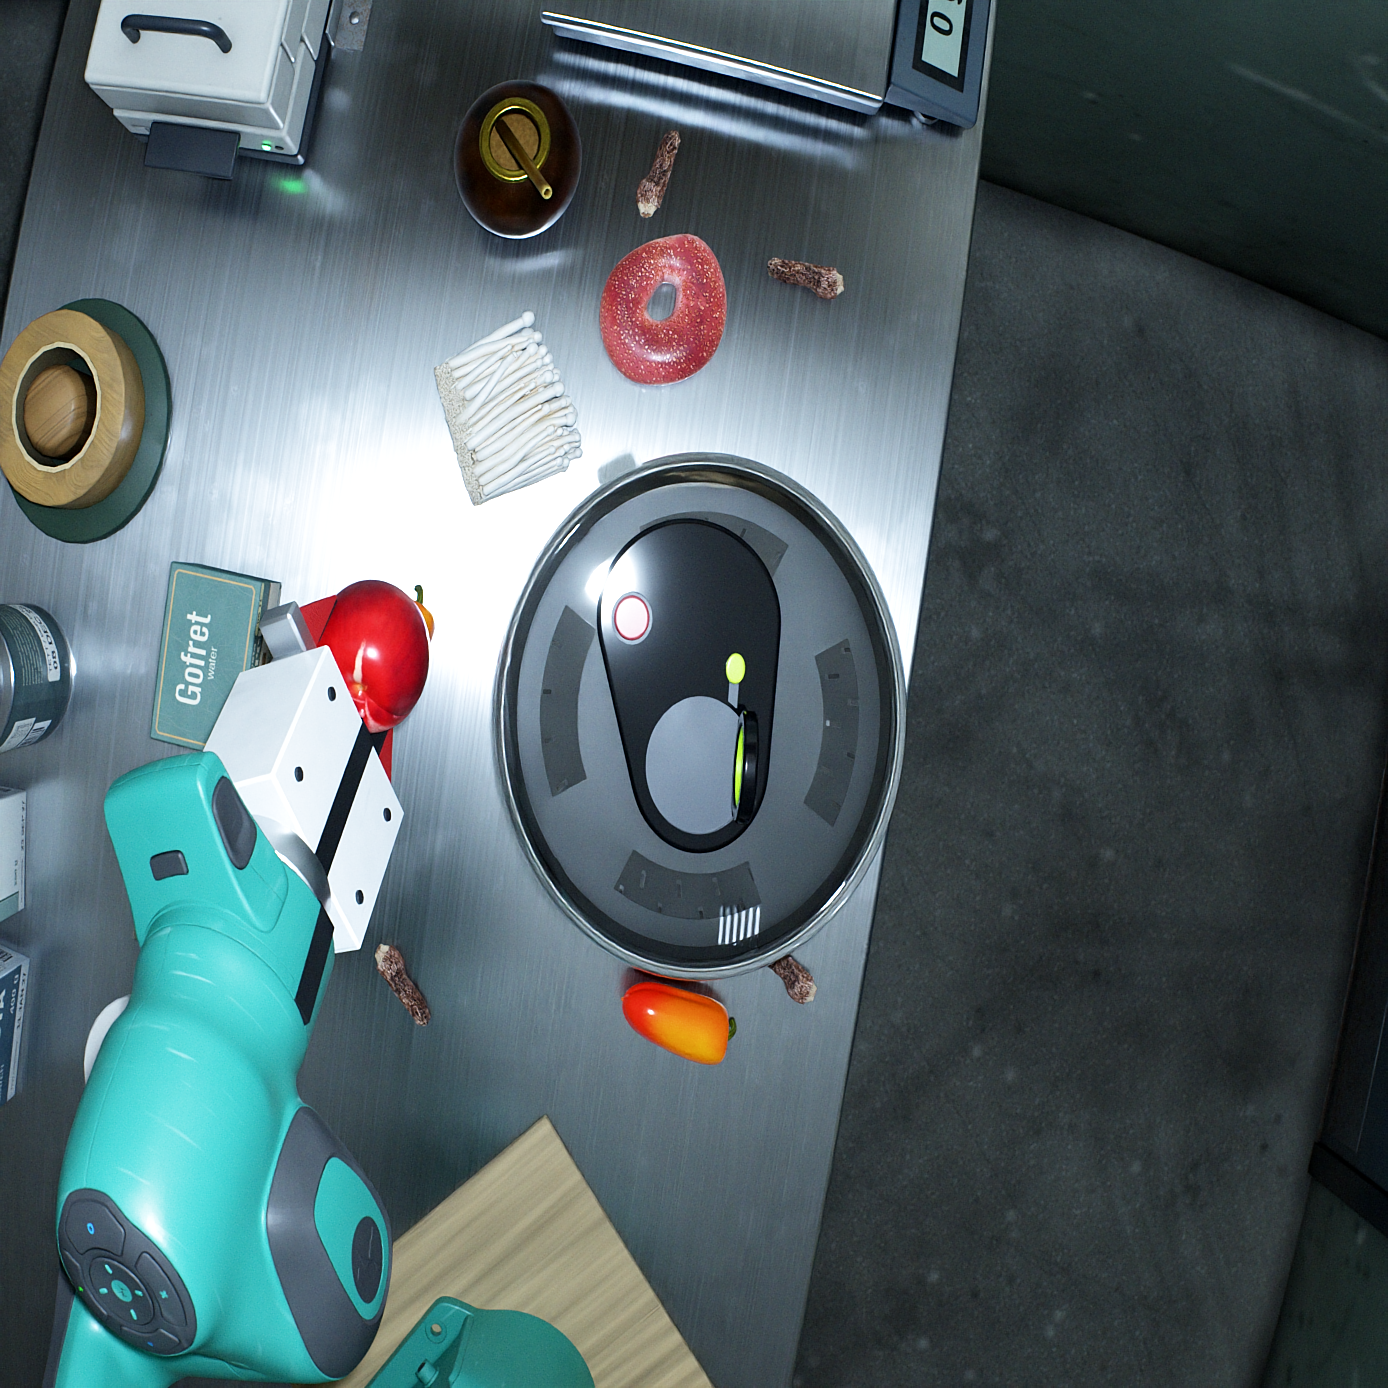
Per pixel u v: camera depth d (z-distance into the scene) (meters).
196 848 0.563
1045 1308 1.985
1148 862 1.953
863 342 0.976
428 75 0.940
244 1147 0.525
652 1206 1.003
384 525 0.958
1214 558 1.933
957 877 1.930
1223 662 1.944
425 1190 0.989
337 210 0.941
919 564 0.989
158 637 0.949
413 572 0.962
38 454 0.893
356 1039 0.978
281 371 0.945
